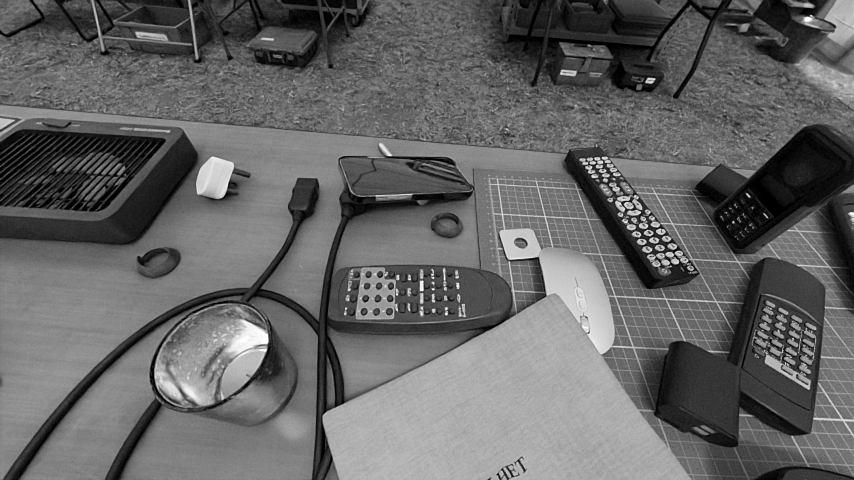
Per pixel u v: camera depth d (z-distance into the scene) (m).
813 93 2.209
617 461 0.232
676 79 2.244
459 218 0.369
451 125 1.781
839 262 0.359
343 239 0.351
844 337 0.304
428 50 2.317
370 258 0.338
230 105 1.802
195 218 0.359
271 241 0.345
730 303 0.321
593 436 0.242
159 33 2.038
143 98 1.805
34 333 0.275
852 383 0.278
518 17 2.392
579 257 0.330
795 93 2.197
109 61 2.040
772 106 2.073
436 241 0.355
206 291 0.306
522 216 0.380
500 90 2.040
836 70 2.445
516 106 1.932
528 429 0.243
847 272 0.351
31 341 0.271
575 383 0.259
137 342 0.275
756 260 0.356
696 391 0.237
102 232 0.312
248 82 1.961
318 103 1.855
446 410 0.250
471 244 0.355
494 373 0.266
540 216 0.381
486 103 1.938
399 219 0.372
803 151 0.297
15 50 2.071
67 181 0.336
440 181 0.384
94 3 1.995
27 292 0.298
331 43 2.319
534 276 0.330
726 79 2.271
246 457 0.230
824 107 2.085
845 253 0.354
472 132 1.749
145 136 0.377
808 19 2.446
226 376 0.242
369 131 1.713
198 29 2.176
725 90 2.158
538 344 0.272
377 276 0.299
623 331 0.298
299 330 0.287
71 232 0.314
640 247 0.333
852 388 0.276
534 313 0.283
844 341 0.302
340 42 2.362
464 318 0.274
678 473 0.228
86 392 0.250
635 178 0.431
